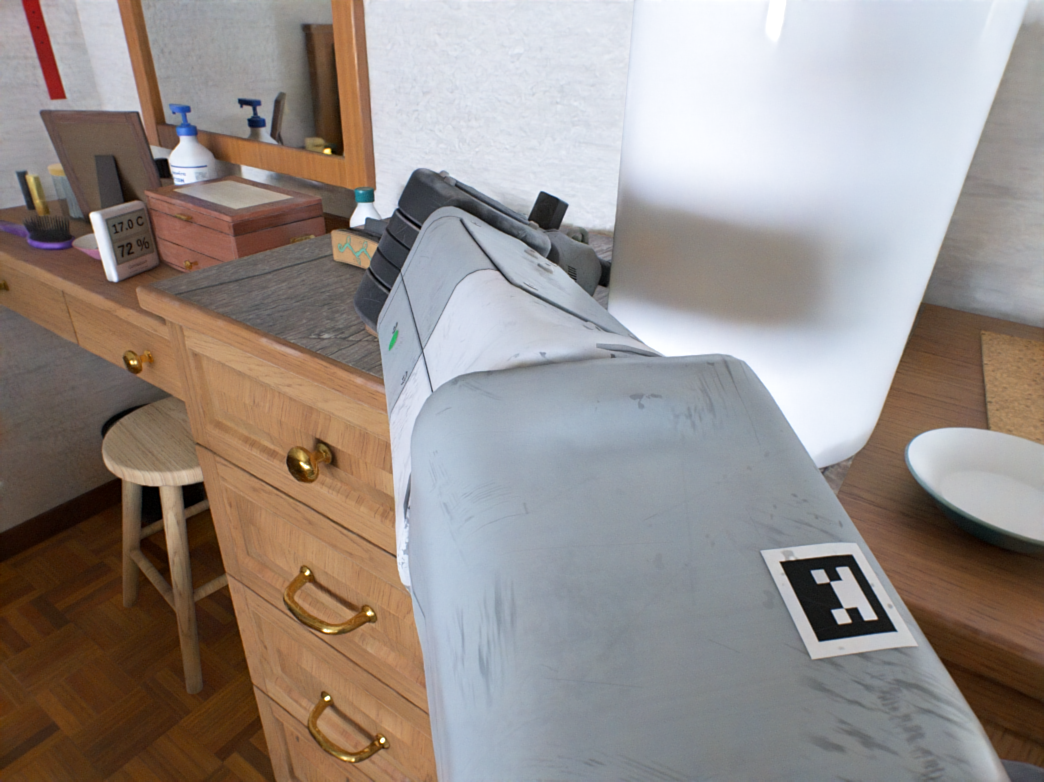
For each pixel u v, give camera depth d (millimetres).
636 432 109
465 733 82
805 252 336
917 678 85
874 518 375
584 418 108
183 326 652
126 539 1365
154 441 1222
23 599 1469
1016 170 614
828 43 292
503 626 86
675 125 344
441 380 158
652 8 341
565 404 109
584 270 430
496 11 846
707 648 86
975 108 320
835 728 80
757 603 91
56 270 1022
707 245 353
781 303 351
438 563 98
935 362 554
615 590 90
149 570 1330
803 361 365
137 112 1118
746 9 300
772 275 345
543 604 88
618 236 417
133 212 985
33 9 1260
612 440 108
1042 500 381
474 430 108
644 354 130
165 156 1391
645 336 404
